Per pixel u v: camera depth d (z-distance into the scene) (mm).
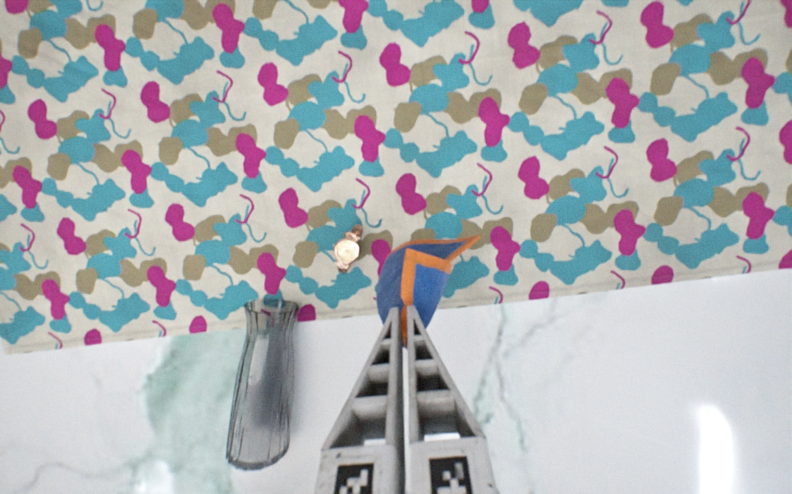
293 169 421
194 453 476
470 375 445
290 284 439
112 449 481
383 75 401
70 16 410
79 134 427
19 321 462
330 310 441
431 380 131
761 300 417
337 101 409
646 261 417
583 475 456
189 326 452
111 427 476
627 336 430
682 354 430
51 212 441
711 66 387
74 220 441
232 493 481
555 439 451
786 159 396
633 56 389
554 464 455
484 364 442
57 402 475
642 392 438
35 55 417
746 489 448
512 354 439
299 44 403
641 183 406
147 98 417
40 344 464
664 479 451
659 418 441
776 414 434
